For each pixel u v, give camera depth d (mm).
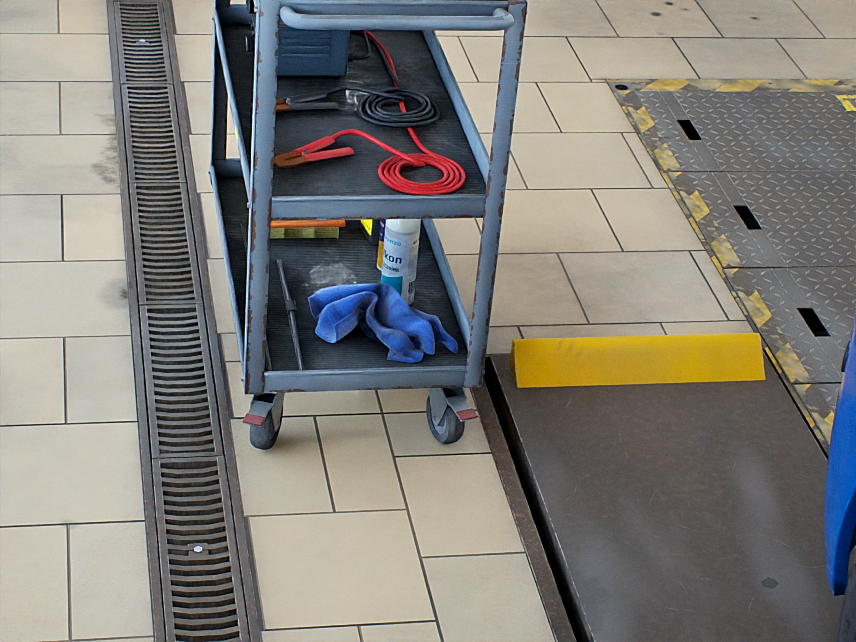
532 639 2889
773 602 2997
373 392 3431
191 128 4285
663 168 4299
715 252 3983
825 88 4778
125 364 3441
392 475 3219
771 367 3598
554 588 2997
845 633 2602
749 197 4215
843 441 2642
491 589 2982
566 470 3256
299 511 3112
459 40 4847
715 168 4325
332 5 2792
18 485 3108
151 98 4412
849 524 2642
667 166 4310
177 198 4003
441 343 3326
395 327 3311
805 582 3047
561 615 2942
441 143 3252
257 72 2827
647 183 4240
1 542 2980
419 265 3554
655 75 4759
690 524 3154
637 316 3739
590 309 3746
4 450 3187
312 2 2778
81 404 3321
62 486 3116
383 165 3146
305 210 2974
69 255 3757
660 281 3866
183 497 3119
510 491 3207
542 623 2923
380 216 3005
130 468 3174
